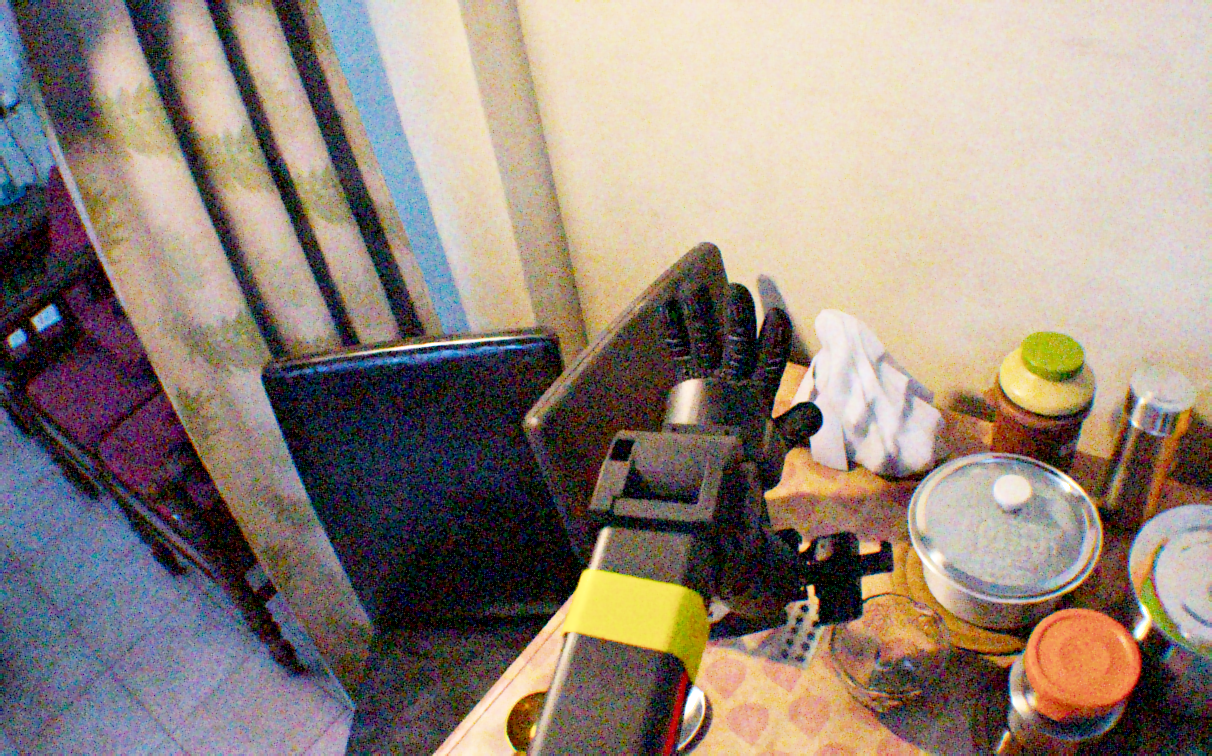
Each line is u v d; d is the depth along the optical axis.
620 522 0.408
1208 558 0.693
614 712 0.336
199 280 1.071
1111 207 0.849
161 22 0.947
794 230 1.134
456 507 1.174
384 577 1.258
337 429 1.111
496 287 1.412
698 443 0.431
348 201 1.321
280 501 1.353
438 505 1.174
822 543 0.566
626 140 1.209
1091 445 1.041
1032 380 0.860
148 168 0.966
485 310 1.471
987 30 0.820
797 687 0.821
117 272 1.059
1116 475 0.862
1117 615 0.747
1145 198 0.819
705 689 0.837
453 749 0.825
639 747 0.323
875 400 0.981
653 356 1.055
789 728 0.789
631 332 1.025
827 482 1.021
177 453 1.460
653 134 1.174
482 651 1.266
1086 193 0.859
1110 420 1.003
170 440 1.464
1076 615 0.698
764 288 1.227
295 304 1.207
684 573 0.381
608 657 0.355
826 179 1.055
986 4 0.803
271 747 1.677
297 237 1.176
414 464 1.136
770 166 1.094
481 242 1.363
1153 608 0.666
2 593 2.126
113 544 2.221
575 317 1.492
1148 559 0.707
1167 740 0.693
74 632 1.986
